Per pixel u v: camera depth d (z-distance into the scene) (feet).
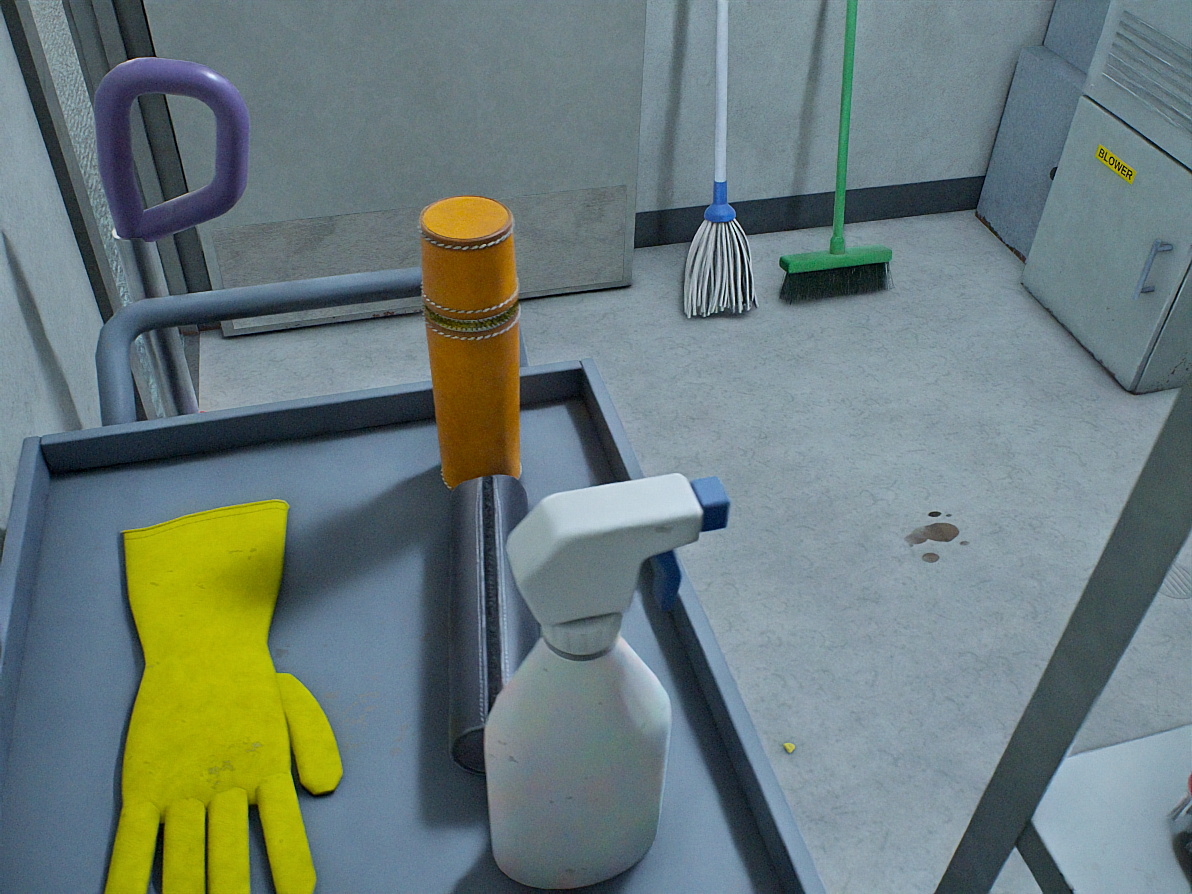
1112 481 7.069
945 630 6.085
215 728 1.994
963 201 9.659
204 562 2.316
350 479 2.578
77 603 2.267
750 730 1.976
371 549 2.412
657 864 1.879
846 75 7.751
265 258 7.546
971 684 5.810
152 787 1.913
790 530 6.635
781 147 8.796
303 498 2.525
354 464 2.618
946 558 6.502
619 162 7.817
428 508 2.514
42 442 2.493
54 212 3.597
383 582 2.341
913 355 8.041
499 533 2.218
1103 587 1.652
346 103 6.995
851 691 5.752
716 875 1.868
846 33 7.628
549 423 2.757
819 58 8.363
